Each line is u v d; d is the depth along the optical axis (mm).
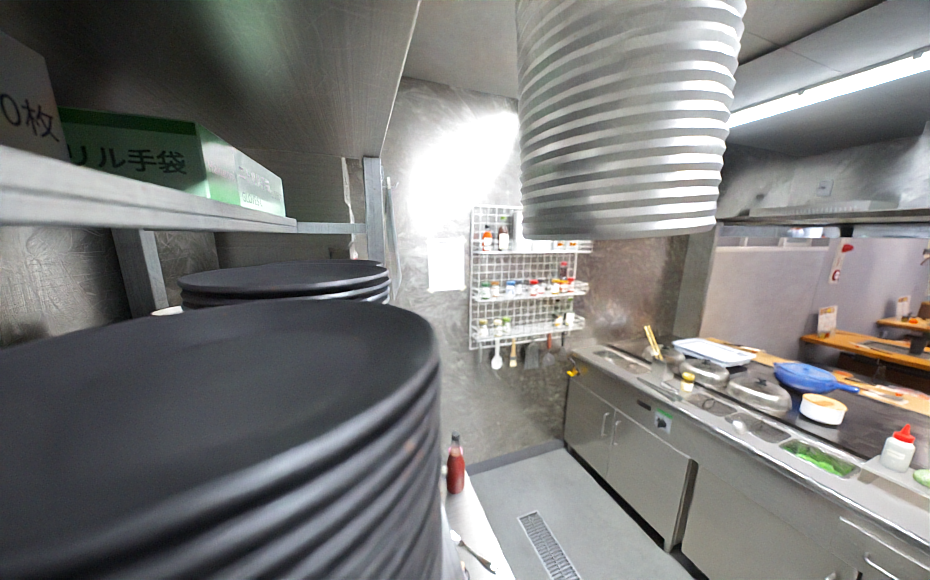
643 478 1570
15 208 83
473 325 1743
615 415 1724
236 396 94
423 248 1540
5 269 271
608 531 1612
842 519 905
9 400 86
